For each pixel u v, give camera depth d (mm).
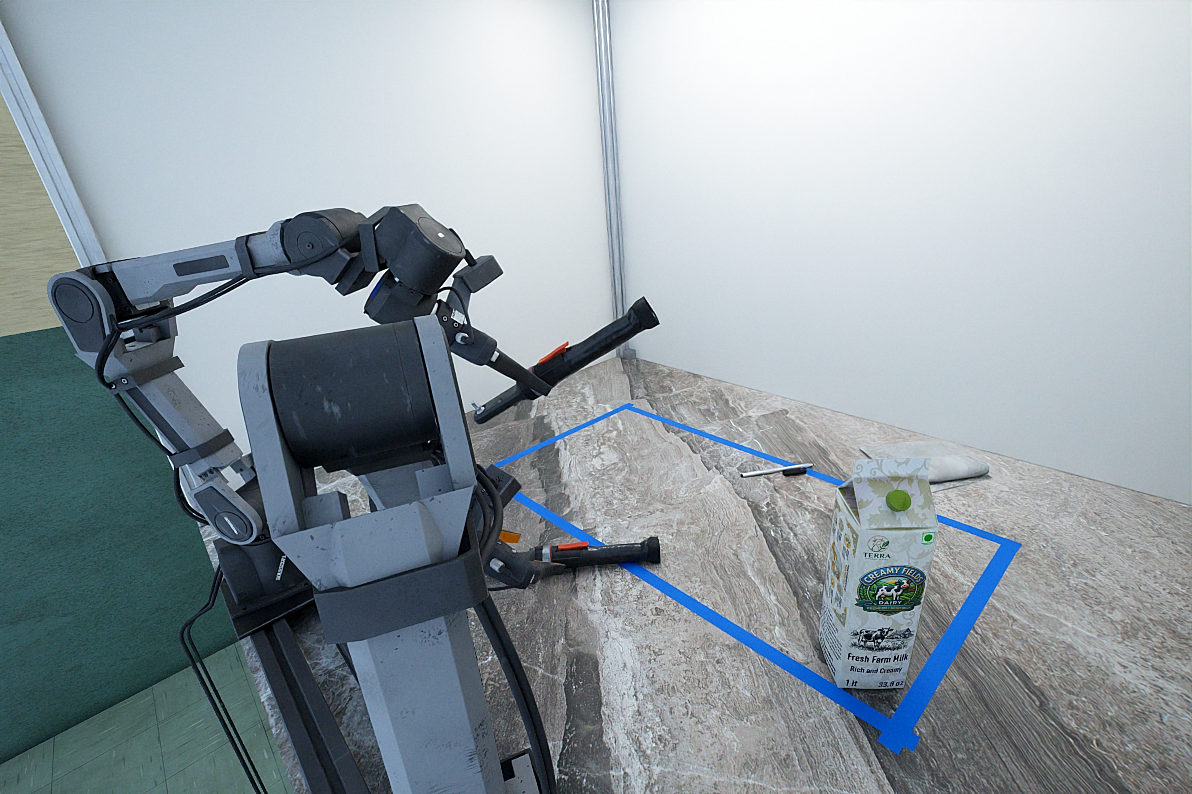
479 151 1199
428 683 231
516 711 585
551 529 877
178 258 544
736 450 1067
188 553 1726
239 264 538
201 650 1822
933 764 505
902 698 566
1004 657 602
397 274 516
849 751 521
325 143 998
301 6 927
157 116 841
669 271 1421
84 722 1647
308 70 955
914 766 504
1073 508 828
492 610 229
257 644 648
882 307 1050
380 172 1073
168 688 1735
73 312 563
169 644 1754
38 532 1477
